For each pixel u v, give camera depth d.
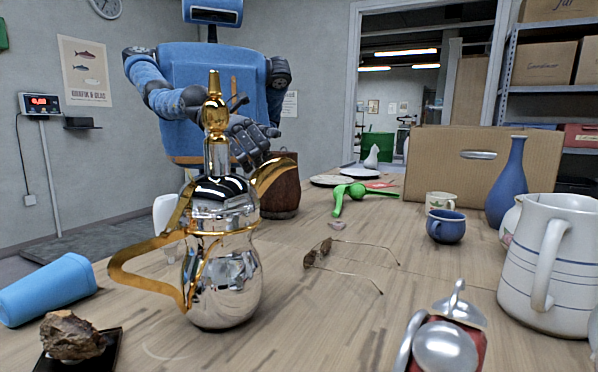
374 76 12.815
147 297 0.475
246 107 1.190
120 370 0.340
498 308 0.462
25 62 2.525
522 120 2.754
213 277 0.375
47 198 2.778
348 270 0.569
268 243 0.682
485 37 8.256
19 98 2.481
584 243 0.374
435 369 0.219
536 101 2.685
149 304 0.458
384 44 9.377
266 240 0.699
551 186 0.867
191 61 1.115
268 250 0.647
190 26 3.958
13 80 2.472
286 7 3.501
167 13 3.639
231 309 0.383
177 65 1.076
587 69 2.215
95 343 0.327
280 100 1.394
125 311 0.441
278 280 0.530
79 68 2.880
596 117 2.535
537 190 0.882
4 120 2.452
